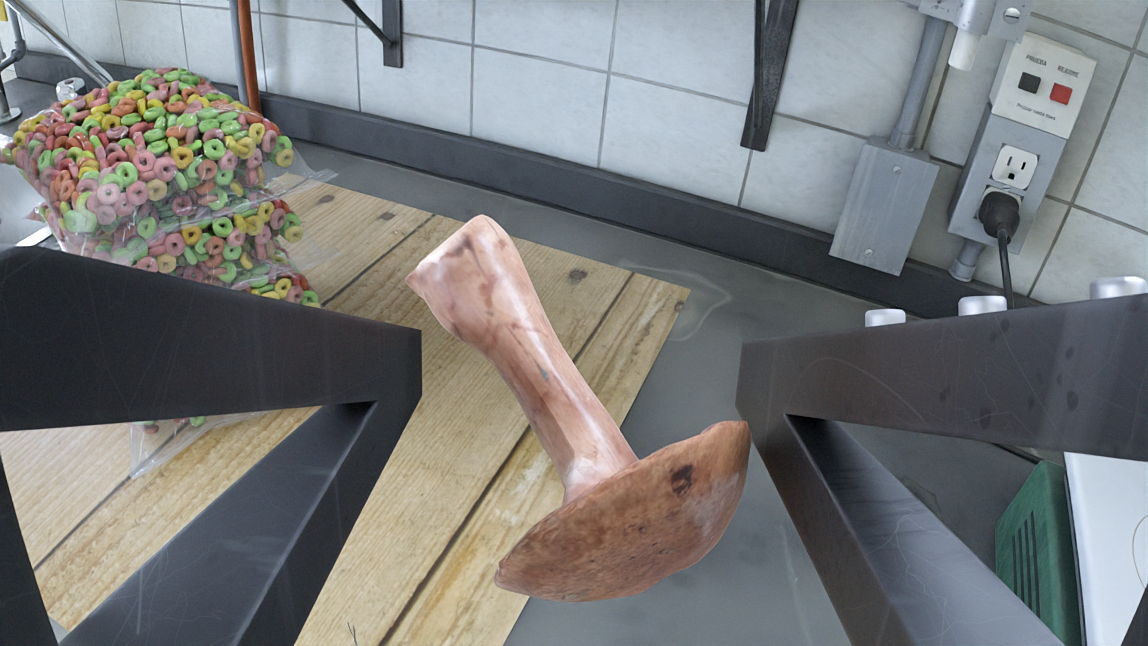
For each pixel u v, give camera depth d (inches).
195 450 18.01
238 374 2.11
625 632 15.42
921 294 26.03
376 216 28.26
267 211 17.22
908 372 2.36
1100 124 20.68
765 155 26.33
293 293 18.25
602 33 26.04
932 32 20.91
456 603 15.53
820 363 3.06
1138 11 18.24
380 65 30.39
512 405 20.69
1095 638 11.03
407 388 3.85
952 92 22.36
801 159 25.87
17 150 14.60
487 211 29.41
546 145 29.62
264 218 17.08
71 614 13.65
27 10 25.24
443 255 3.78
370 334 3.24
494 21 27.33
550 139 29.40
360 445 3.20
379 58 30.20
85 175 13.28
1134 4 18.19
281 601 2.44
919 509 2.85
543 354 3.73
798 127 25.25
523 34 27.21
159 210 15.83
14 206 34.10
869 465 3.11
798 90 24.50
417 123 31.39
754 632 15.63
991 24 11.04
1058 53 18.76
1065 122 19.77
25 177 14.78
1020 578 14.96
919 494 19.32
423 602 15.45
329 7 29.63
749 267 27.94
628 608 15.91
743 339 24.25
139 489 16.72
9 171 32.43
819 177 25.97
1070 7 19.17
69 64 37.19
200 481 17.24
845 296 27.00
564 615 15.63
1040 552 14.43
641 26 25.35
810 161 25.77
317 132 32.80
